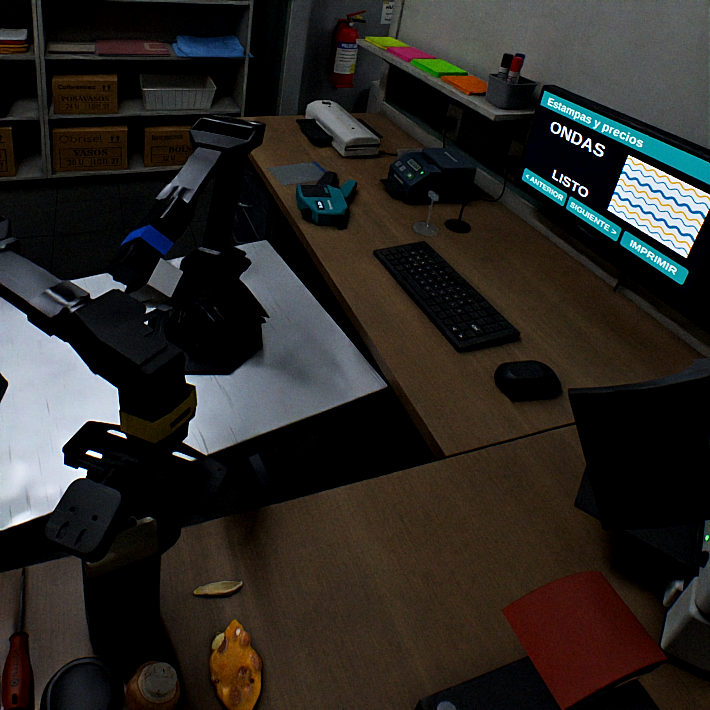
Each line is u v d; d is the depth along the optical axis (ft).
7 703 1.620
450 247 4.327
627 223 3.621
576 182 3.988
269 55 11.114
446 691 1.733
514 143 4.930
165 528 1.657
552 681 1.383
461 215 4.587
